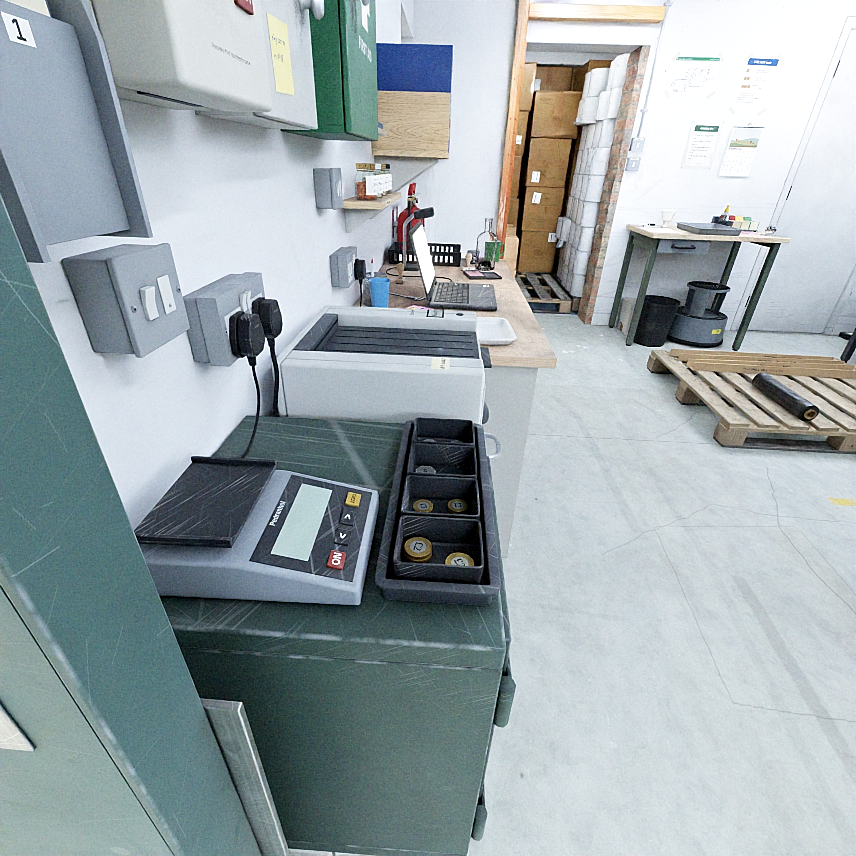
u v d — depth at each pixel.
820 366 2.727
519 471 1.346
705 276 3.653
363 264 1.287
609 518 1.731
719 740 1.064
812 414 2.173
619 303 3.723
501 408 1.244
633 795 0.965
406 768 0.497
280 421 0.708
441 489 0.534
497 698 0.433
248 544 0.413
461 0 2.900
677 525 1.708
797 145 3.186
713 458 2.118
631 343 3.430
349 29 0.754
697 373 2.689
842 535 1.687
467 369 0.731
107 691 0.168
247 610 0.410
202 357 0.569
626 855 0.880
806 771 1.014
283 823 0.588
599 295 3.772
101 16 0.317
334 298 1.272
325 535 0.445
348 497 0.497
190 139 0.542
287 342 0.911
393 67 1.609
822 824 0.931
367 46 0.908
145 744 0.192
